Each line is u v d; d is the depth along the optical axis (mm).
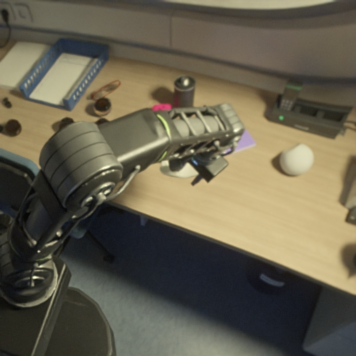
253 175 1146
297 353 1578
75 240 2063
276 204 1090
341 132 1135
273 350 1608
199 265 1843
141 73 1437
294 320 1637
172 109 517
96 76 1486
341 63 1064
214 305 1747
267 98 1257
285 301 1680
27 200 551
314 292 1664
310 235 1028
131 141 461
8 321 875
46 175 469
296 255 1015
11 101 1537
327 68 1086
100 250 1915
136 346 1750
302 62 1102
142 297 1841
